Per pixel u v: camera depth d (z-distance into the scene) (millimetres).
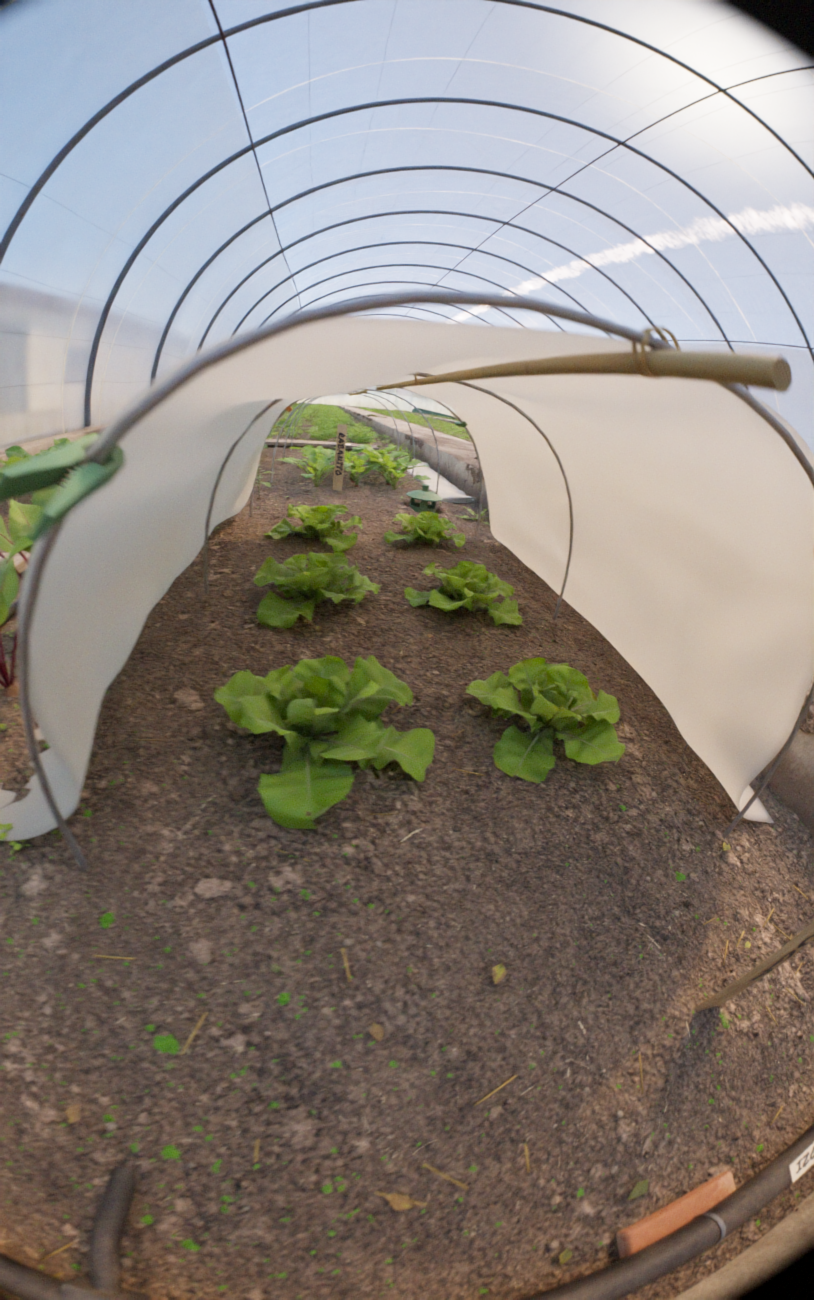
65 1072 152
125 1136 129
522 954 266
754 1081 136
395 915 294
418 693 529
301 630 638
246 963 245
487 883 318
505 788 406
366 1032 216
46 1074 145
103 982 215
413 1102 173
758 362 82
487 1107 169
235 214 2990
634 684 648
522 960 262
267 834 337
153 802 352
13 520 472
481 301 125
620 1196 97
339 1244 89
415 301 125
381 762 398
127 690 473
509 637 668
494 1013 228
